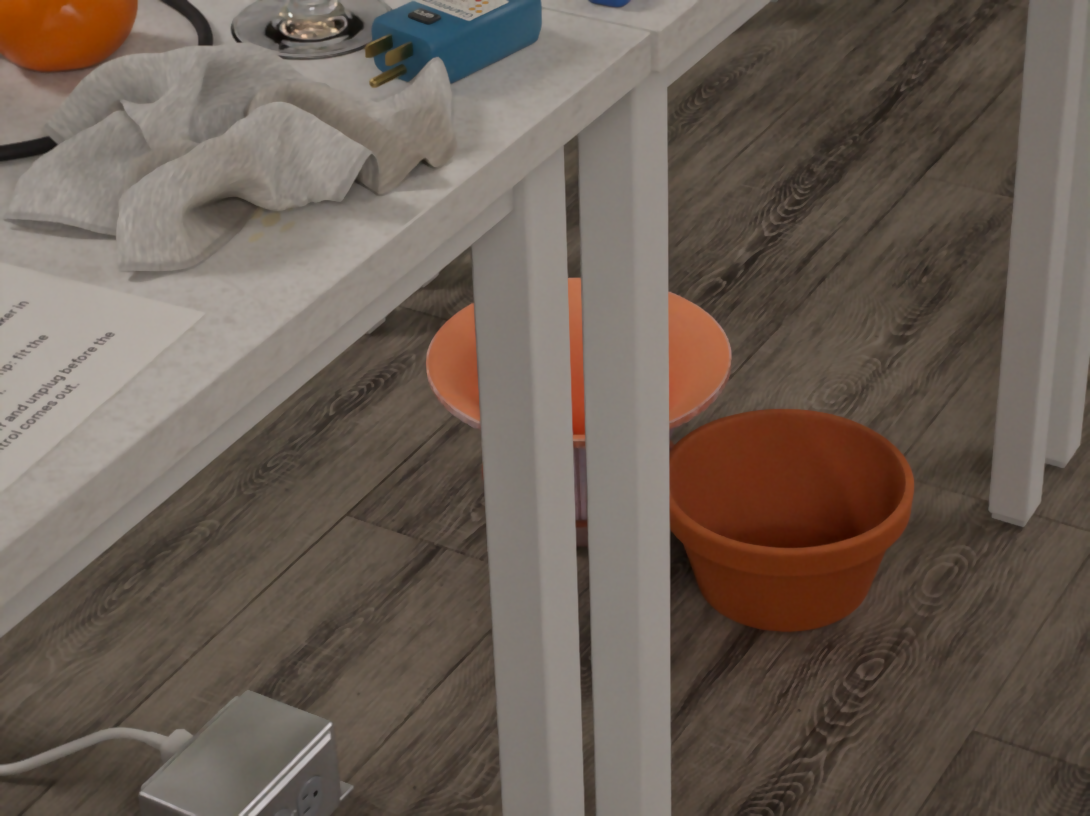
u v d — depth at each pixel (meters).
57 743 1.865
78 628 1.981
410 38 1.089
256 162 0.984
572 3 1.171
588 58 1.120
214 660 1.942
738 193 2.550
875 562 1.932
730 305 2.365
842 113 2.694
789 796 1.792
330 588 2.015
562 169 1.167
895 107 2.702
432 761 1.836
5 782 1.830
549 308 1.193
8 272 0.973
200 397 0.901
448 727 1.867
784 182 2.567
